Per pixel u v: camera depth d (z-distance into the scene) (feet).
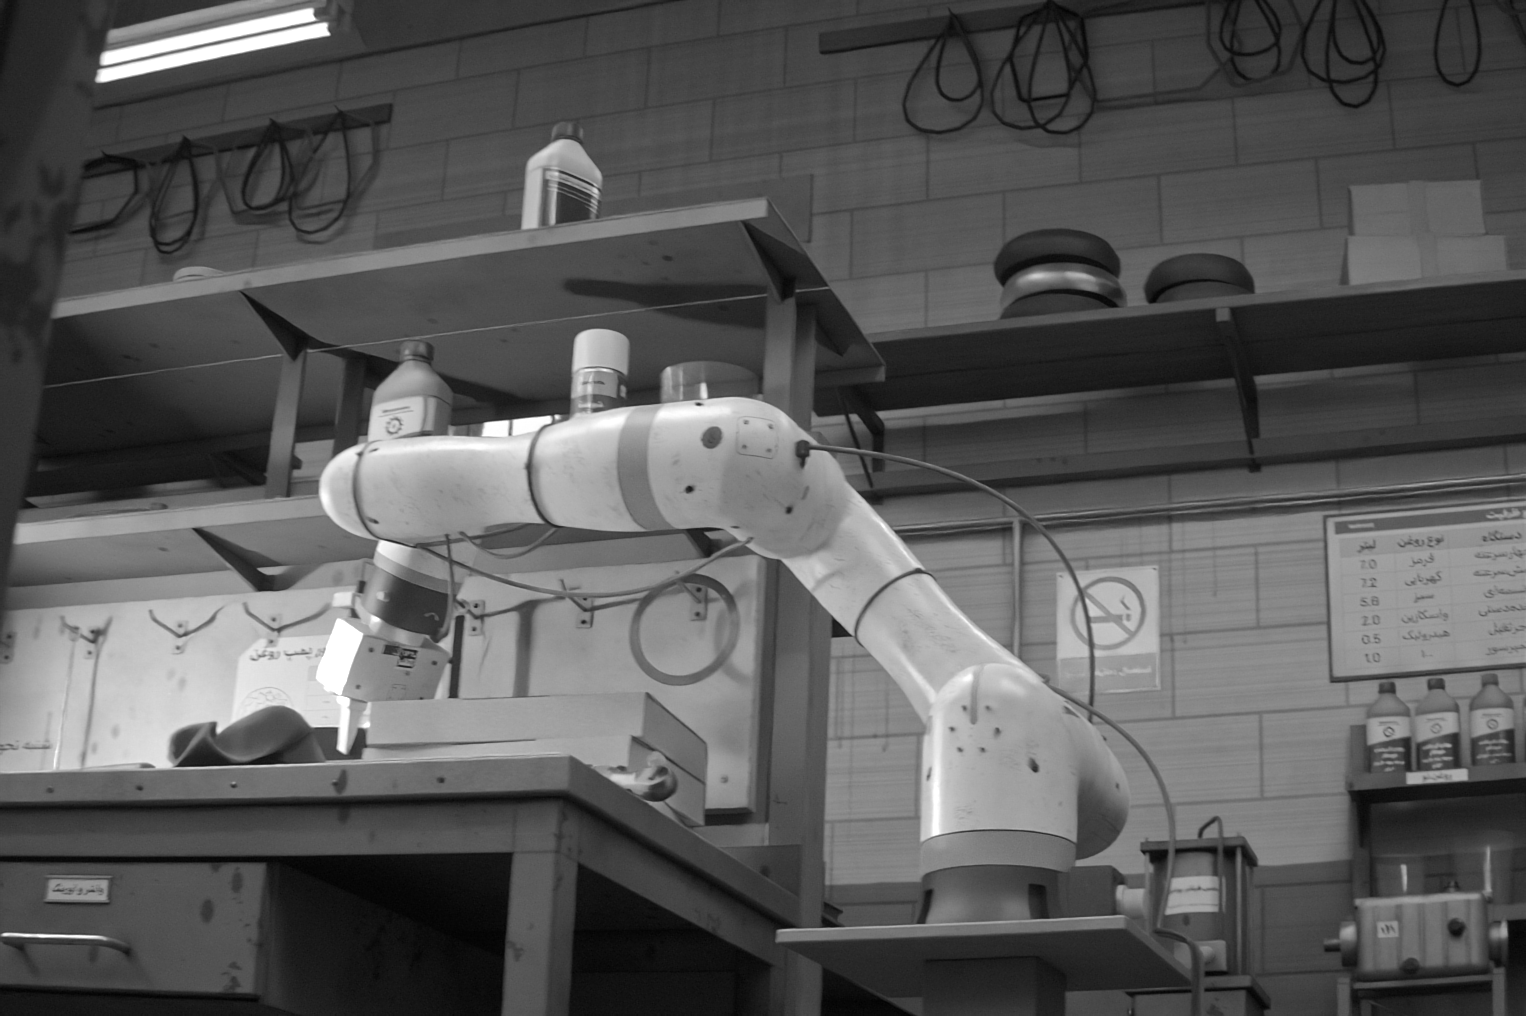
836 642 17.963
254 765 6.907
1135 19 19.082
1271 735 16.517
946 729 6.478
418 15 21.704
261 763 7.076
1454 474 16.733
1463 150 17.633
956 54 19.551
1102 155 18.718
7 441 1.729
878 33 19.828
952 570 17.851
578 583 9.065
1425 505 16.728
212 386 10.621
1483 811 15.763
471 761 6.654
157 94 22.567
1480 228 16.046
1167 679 16.945
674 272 9.345
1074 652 17.260
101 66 1.887
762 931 8.073
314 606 9.449
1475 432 16.621
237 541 9.294
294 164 21.496
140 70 17.011
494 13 21.382
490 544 9.184
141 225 22.054
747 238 8.985
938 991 6.243
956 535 17.946
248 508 8.870
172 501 10.033
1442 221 16.143
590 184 9.671
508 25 21.267
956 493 18.074
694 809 8.010
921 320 18.731
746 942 7.908
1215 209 18.194
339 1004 7.132
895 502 18.224
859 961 6.352
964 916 6.209
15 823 7.184
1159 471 17.528
